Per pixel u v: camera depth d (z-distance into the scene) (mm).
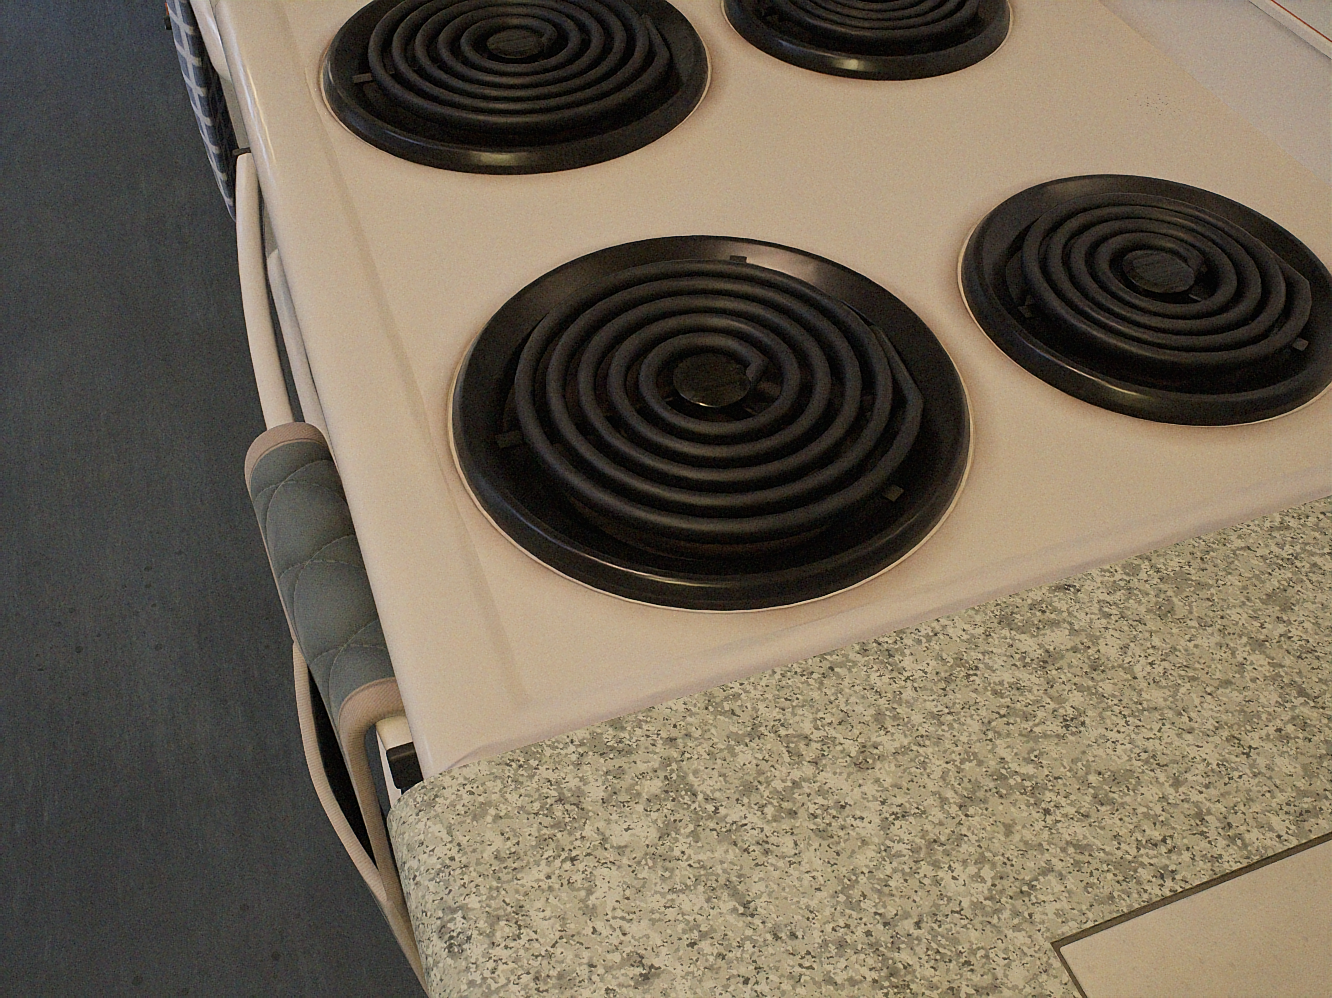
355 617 538
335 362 553
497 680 443
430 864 369
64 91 2328
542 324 550
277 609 1539
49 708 1439
